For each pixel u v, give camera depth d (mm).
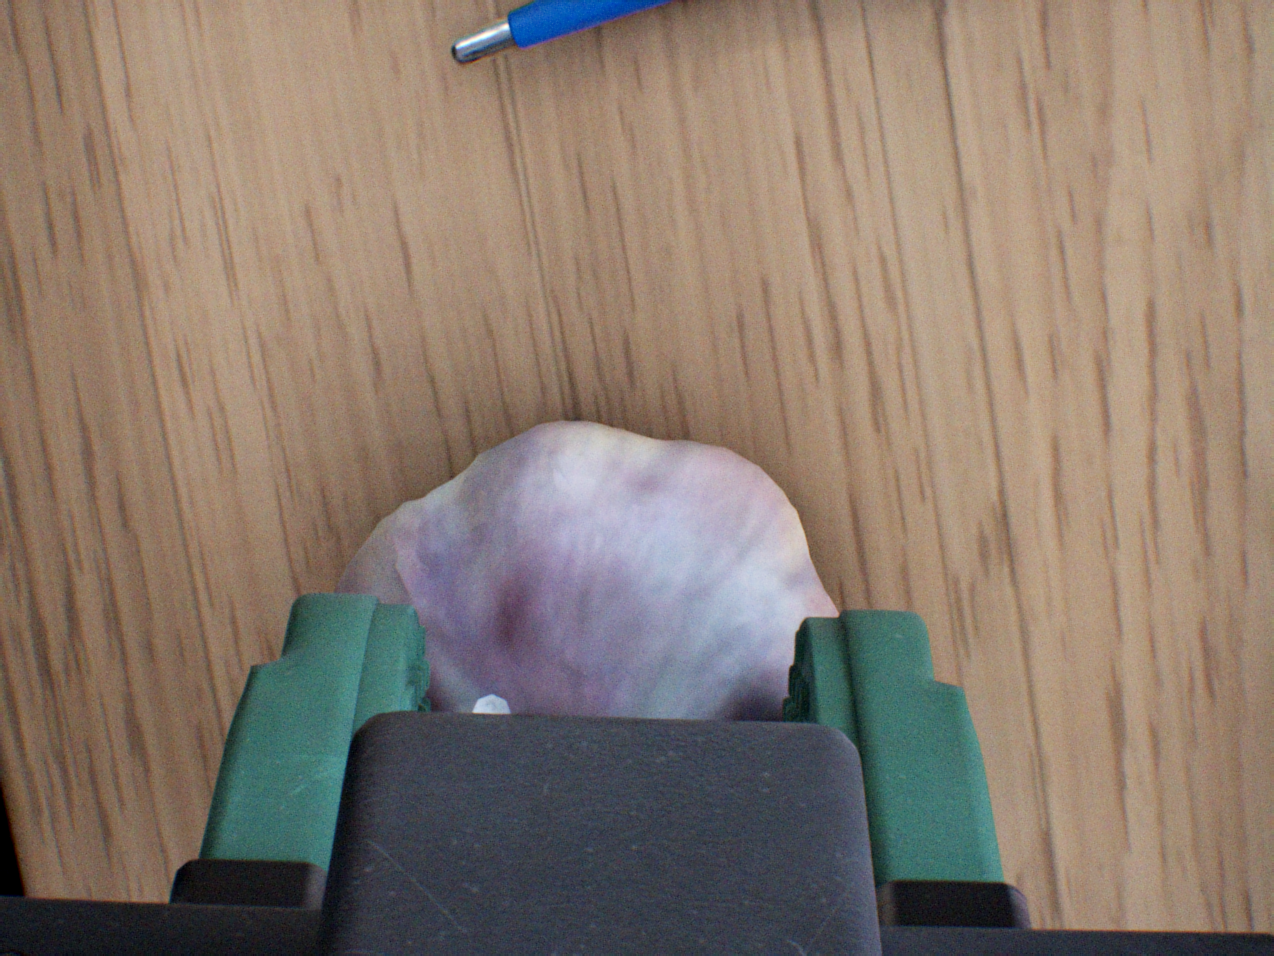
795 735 165
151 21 288
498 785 160
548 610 252
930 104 275
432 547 260
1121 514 280
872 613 233
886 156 277
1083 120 272
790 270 281
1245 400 275
